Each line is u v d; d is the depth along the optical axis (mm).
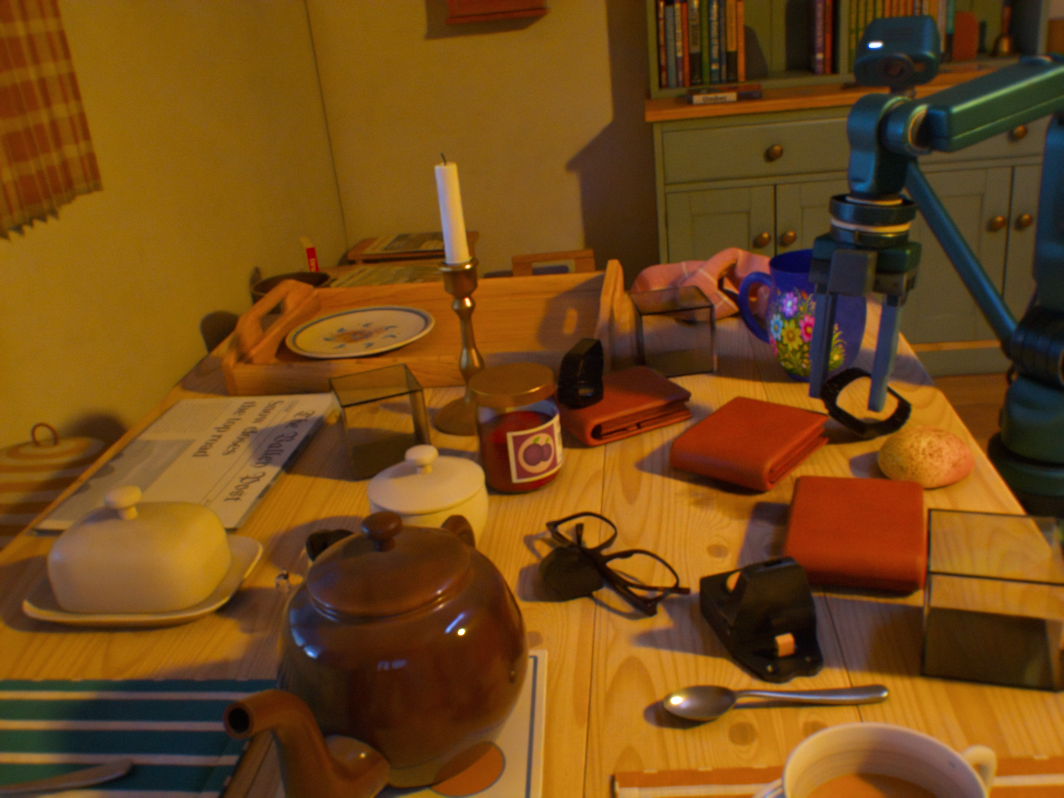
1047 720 592
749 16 2995
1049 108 821
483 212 3309
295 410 1115
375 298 1435
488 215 3311
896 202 848
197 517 797
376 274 2684
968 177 2706
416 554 560
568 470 939
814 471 892
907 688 628
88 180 1603
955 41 2828
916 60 1154
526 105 3163
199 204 2293
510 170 3248
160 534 769
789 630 673
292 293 1369
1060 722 589
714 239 2840
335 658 530
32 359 1654
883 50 1165
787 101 2652
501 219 3313
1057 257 924
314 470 992
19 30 1451
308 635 544
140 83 2055
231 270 2449
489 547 828
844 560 715
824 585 735
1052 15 2934
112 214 1922
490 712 551
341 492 943
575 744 611
